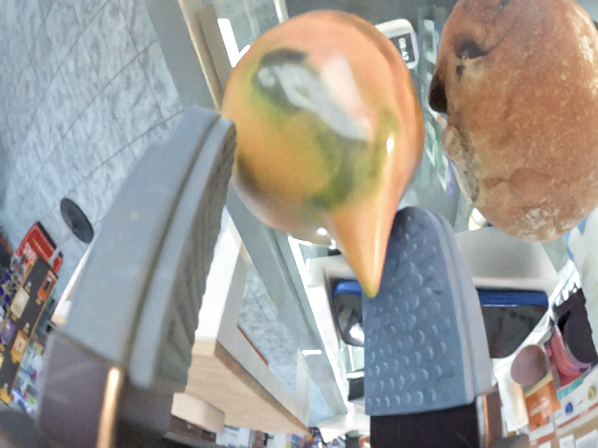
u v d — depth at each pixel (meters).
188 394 0.396
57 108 0.893
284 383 3.367
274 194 0.062
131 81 0.885
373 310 0.073
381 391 0.059
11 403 1.474
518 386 0.271
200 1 0.087
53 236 1.721
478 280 0.108
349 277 0.144
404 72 0.055
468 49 0.051
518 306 0.096
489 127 0.053
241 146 0.061
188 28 0.080
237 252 0.317
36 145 1.030
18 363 0.688
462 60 0.054
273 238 0.168
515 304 0.096
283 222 0.070
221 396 0.356
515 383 0.277
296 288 0.206
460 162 0.073
